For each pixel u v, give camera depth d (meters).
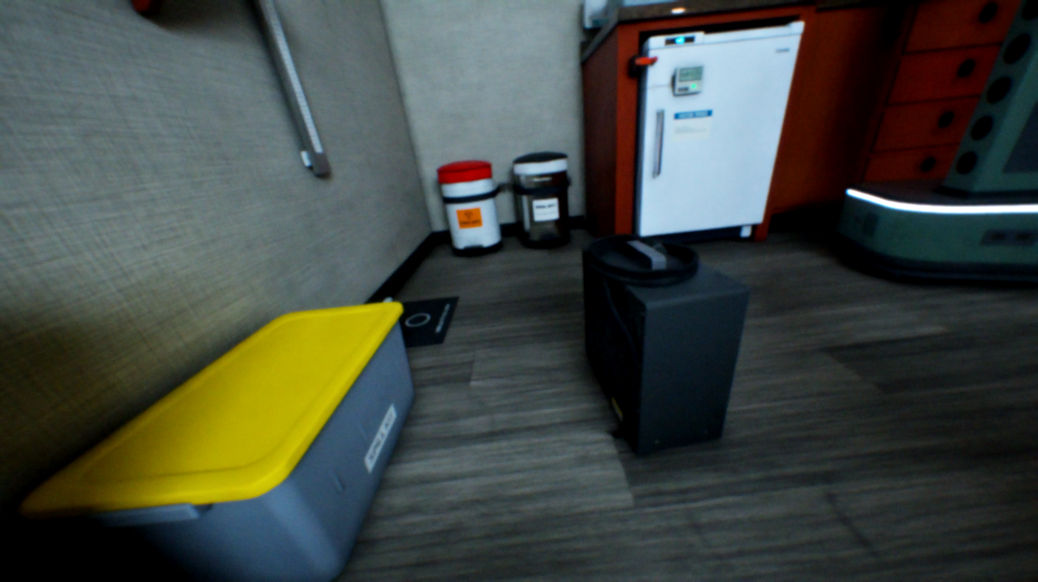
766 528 0.428
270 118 0.724
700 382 0.492
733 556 0.404
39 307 0.352
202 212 0.545
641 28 1.092
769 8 1.089
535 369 0.779
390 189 1.367
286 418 0.388
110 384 0.404
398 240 1.393
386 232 1.279
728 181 1.276
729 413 0.604
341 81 1.057
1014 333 0.727
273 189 0.710
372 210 1.178
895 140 1.360
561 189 1.578
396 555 0.442
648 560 0.409
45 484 0.329
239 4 0.672
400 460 0.581
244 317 0.603
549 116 1.717
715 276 0.481
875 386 0.628
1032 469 0.462
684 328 0.446
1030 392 0.581
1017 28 0.765
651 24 1.089
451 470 0.553
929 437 0.522
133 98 0.463
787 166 1.379
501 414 0.658
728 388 0.507
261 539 0.361
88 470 0.345
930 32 1.205
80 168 0.398
